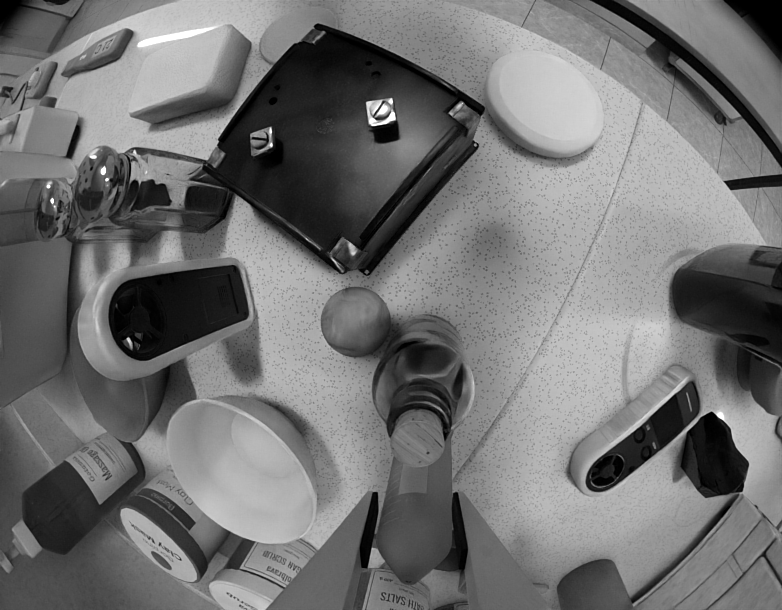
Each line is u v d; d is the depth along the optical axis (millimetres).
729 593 105
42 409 285
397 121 98
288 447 159
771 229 551
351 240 119
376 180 108
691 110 526
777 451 141
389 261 168
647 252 136
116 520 251
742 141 458
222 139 108
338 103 99
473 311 169
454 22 108
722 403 149
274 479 227
